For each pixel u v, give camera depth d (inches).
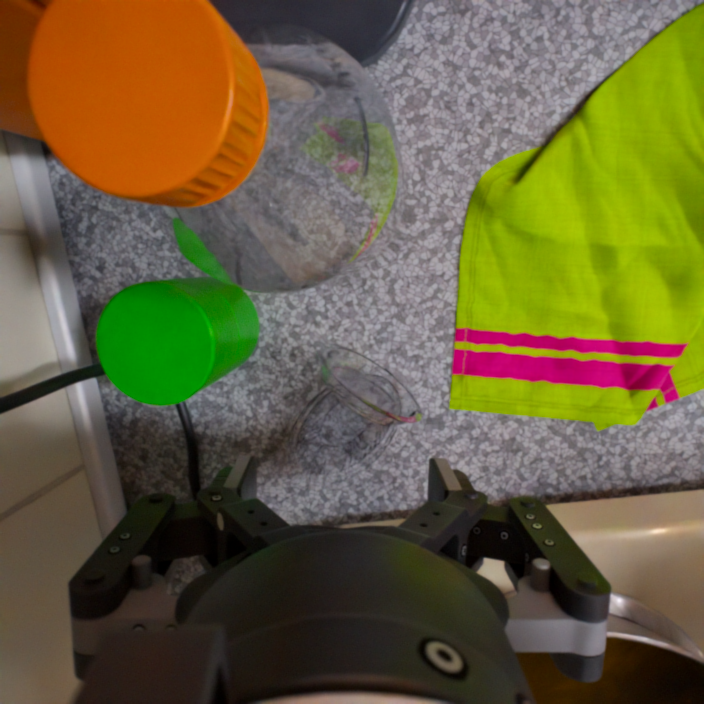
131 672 2.43
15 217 13.67
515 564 7.67
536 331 13.86
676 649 10.05
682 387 13.71
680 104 12.60
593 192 12.96
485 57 13.00
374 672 3.12
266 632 3.55
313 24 12.48
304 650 3.30
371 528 7.09
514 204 12.93
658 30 12.51
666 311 13.22
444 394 14.47
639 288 13.33
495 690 3.38
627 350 13.54
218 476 8.95
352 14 12.36
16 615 12.08
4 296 12.97
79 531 14.42
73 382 11.04
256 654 3.37
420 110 13.35
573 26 12.68
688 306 13.06
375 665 3.17
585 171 12.84
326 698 2.58
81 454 14.90
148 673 2.42
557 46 12.79
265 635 3.53
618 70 12.56
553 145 12.70
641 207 12.96
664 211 12.89
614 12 12.54
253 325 14.10
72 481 14.41
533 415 14.24
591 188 12.95
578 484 14.48
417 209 13.75
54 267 14.29
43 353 13.99
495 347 14.06
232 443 15.36
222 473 9.05
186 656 2.51
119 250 14.78
